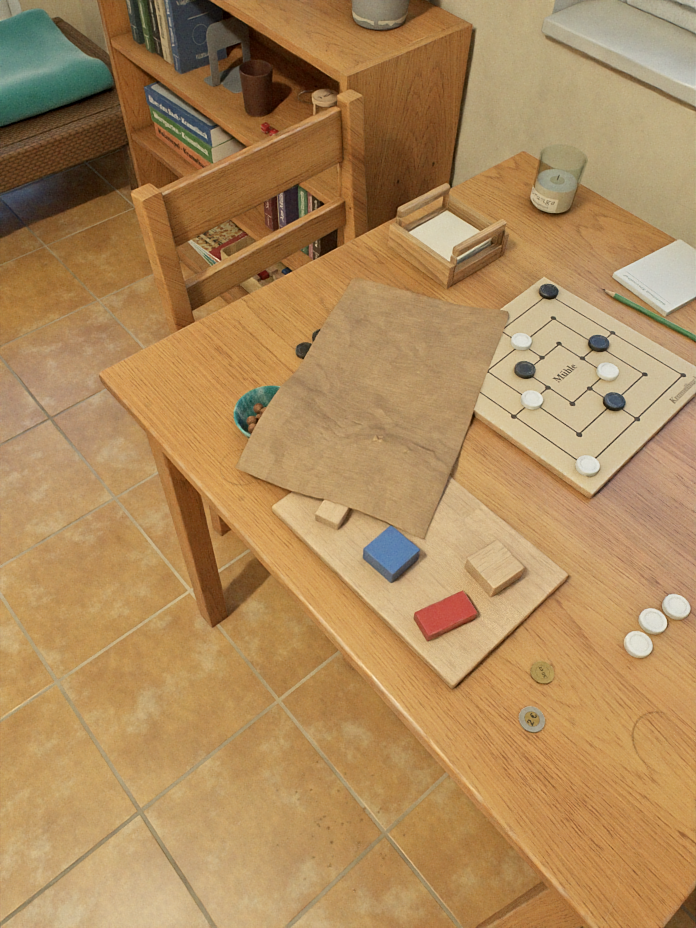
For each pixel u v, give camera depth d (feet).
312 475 2.947
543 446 3.111
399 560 2.699
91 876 4.344
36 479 5.955
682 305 3.675
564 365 3.386
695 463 3.126
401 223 3.804
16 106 6.801
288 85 5.749
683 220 4.217
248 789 4.634
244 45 5.659
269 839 4.474
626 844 2.274
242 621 5.283
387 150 4.744
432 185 5.277
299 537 2.859
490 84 4.748
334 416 3.145
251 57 5.988
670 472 3.096
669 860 2.252
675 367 3.393
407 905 4.291
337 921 4.238
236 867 4.384
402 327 3.558
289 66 5.919
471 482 3.044
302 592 2.739
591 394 3.287
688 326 3.610
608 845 2.271
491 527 2.874
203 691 4.985
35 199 8.086
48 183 8.260
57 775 4.660
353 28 4.478
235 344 3.475
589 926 2.159
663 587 2.784
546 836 2.281
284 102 5.605
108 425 6.291
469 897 4.321
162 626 5.248
